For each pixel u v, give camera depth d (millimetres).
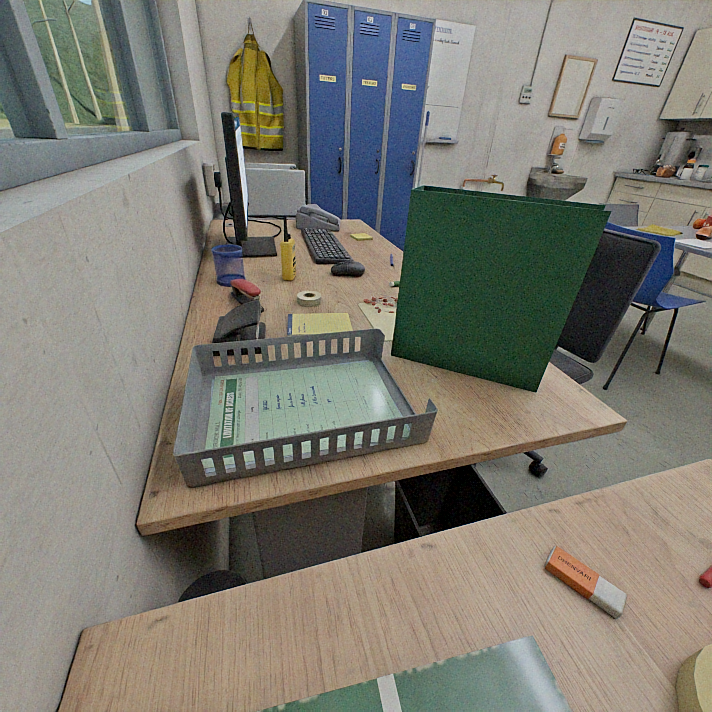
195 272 1051
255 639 276
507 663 254
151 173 662
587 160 3748
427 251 603
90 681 250
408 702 234
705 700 241
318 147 2578
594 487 1374
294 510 533
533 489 1350
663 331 2608
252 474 460
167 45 1412
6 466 220
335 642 277
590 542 359
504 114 3258
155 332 571
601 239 1161
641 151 3877
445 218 567
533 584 322
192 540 658
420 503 1126
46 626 239
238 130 1105
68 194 364
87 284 355
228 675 257
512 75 3103
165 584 484
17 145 392
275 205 1872
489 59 2987
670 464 1497
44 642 236
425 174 3343
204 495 436
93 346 353
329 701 232
